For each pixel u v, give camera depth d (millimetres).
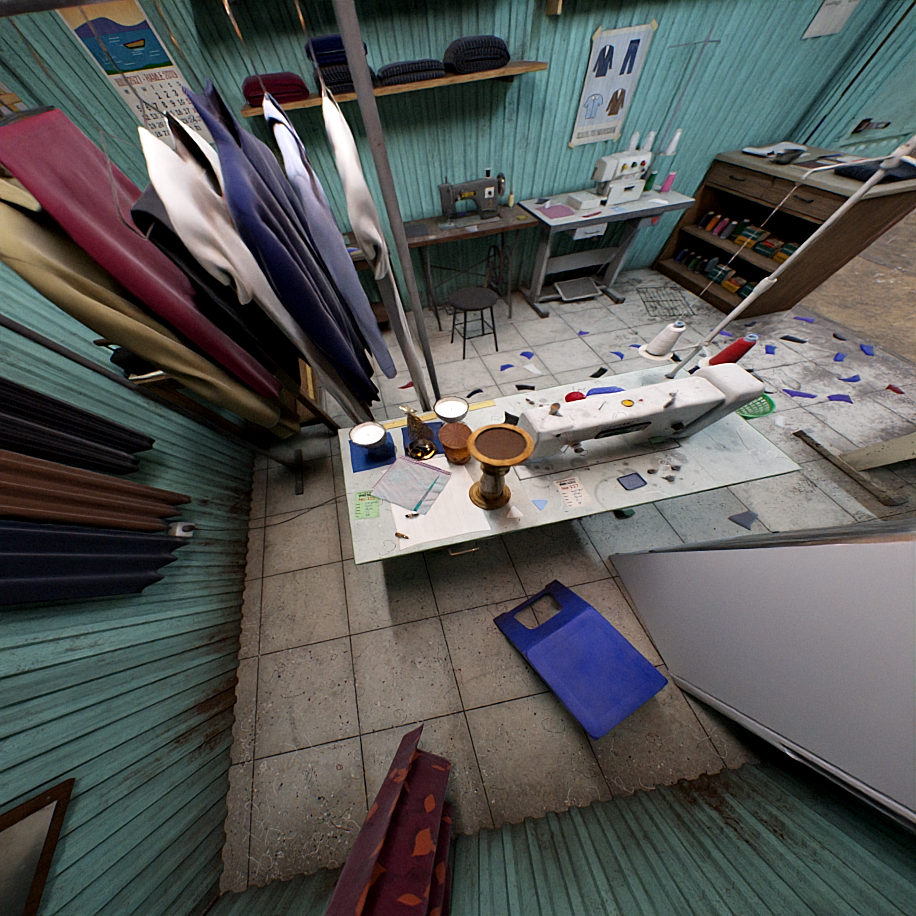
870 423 1606
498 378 2043
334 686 1159
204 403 1577
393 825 604
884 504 1357
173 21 1137
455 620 1250
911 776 469
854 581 474
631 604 1229
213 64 1240
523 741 1028
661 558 953
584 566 1326
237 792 1017
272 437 1915
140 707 866
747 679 740
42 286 442
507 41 1343
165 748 897
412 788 708
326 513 1579
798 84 1690
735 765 956
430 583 1340
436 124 1545
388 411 1956
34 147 416
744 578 672
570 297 2379
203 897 861
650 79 1551
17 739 649
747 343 676
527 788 966
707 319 2205
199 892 849
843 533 665
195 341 628
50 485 761
